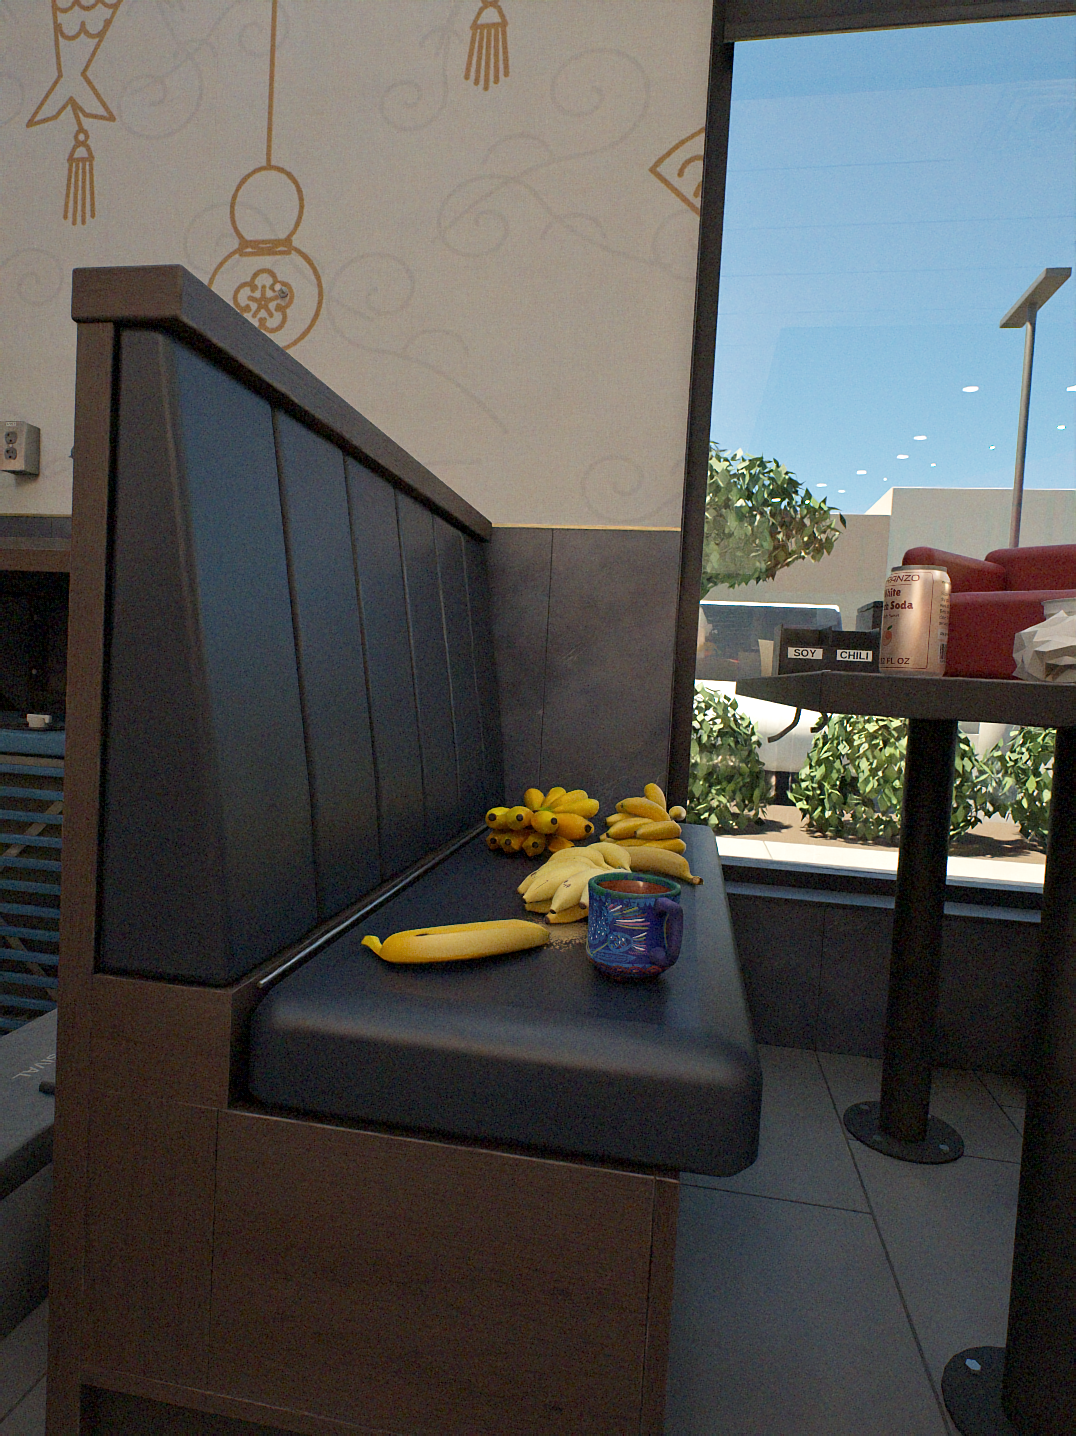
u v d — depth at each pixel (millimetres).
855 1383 902
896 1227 1170
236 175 1904
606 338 1769
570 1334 666
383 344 1856
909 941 1383
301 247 1882
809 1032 1731
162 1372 733
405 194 1835
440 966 805
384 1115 688
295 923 833
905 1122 1389
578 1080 658
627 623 1769
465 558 1628
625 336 1762
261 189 1894
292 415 931
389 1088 686
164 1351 731
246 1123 710
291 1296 708
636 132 1743
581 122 1763
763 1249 1109
